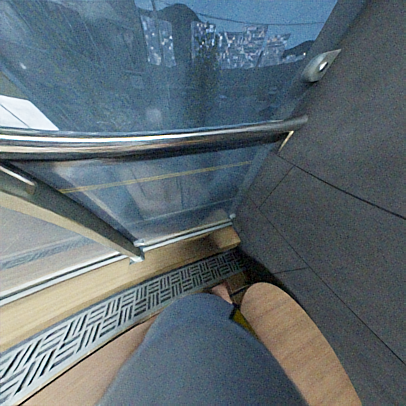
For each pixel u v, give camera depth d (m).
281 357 0.443
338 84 0.334
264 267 0.740
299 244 0.492
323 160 0.370
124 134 0.266
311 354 0.455
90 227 0.454
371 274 0.355
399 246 0.310
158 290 0.877
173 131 0.292
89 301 0.744
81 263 0.834
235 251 1.072
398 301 0.340
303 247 0.481
